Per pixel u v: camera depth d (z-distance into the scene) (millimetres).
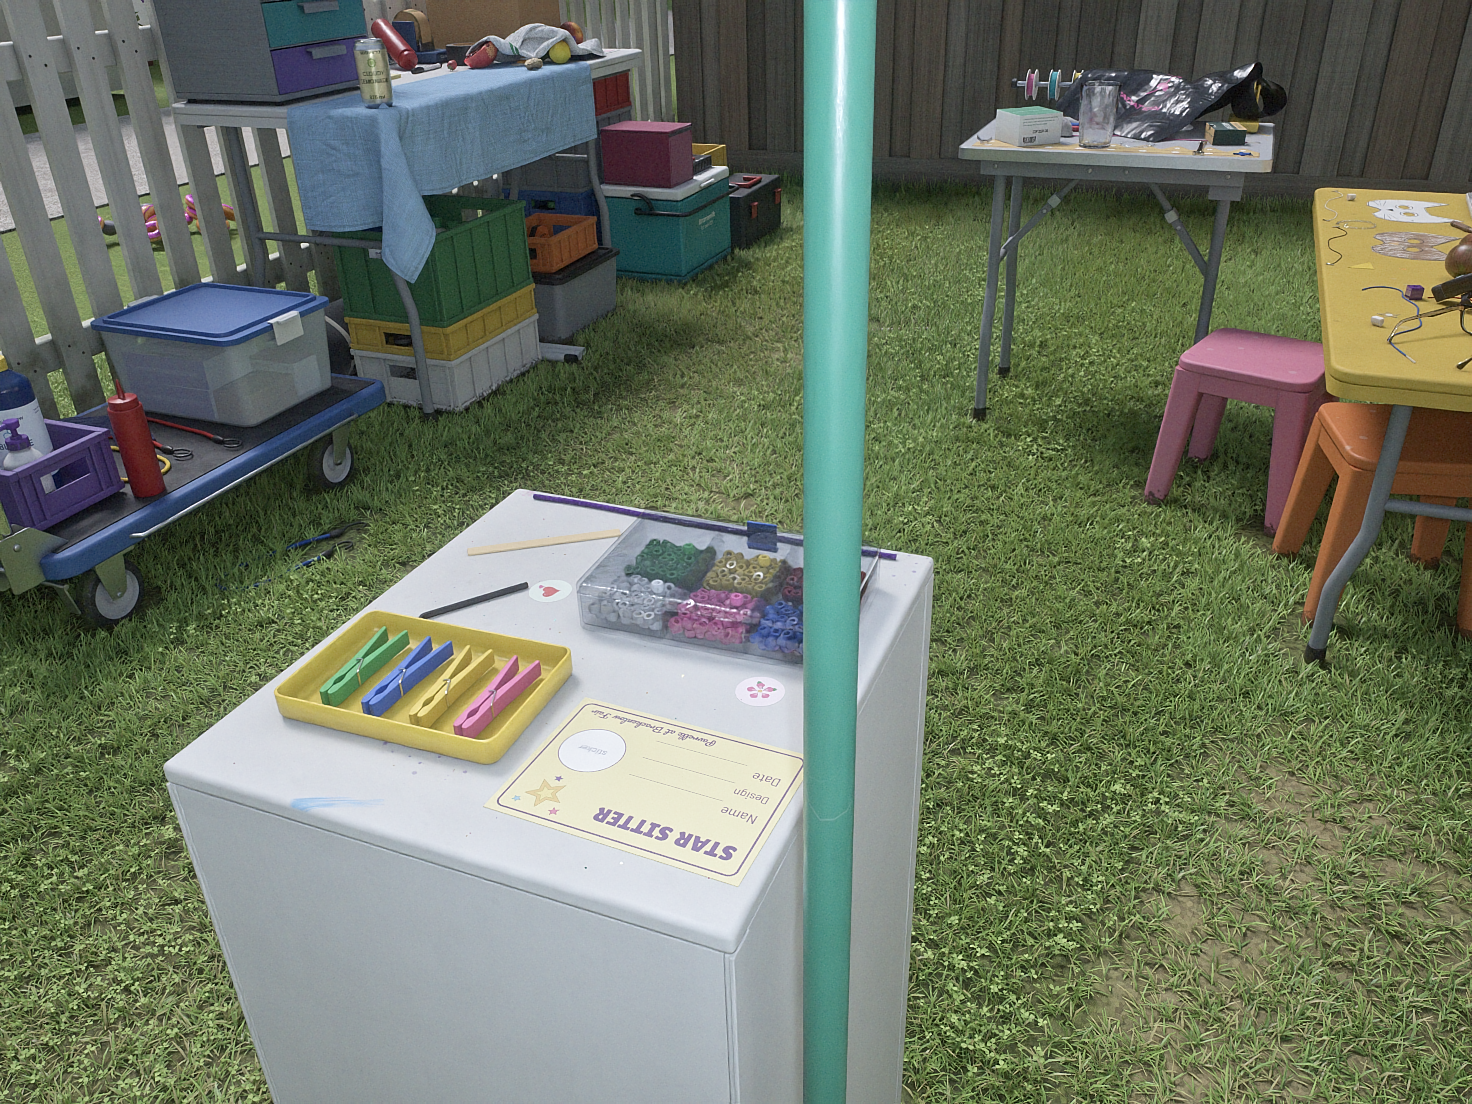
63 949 1373
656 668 723
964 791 1573
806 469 413
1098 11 4298
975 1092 1180
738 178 4287
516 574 831
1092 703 1749
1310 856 1452
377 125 2385
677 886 561
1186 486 2381
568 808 611
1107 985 1295
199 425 2325
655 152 3599
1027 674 1789
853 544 422
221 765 652
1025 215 4373
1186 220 4284
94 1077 1229
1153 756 1633
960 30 4520
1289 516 2058
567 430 2731
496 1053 657
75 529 1937
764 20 4789
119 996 1302
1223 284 3577
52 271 2483
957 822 1506
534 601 798
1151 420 2663
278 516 2348
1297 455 2106
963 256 3860
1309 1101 1160
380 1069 718
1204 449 2439
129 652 1939
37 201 2427
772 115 4943
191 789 656
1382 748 1638
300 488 2499
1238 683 1753
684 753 648
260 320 2277
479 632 734
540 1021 625
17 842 1551
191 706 1806
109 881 1470
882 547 2193
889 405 2765
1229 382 2138
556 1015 617
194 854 686
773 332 3274
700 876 566
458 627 739
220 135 2839
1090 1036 1205
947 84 4629
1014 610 1985
